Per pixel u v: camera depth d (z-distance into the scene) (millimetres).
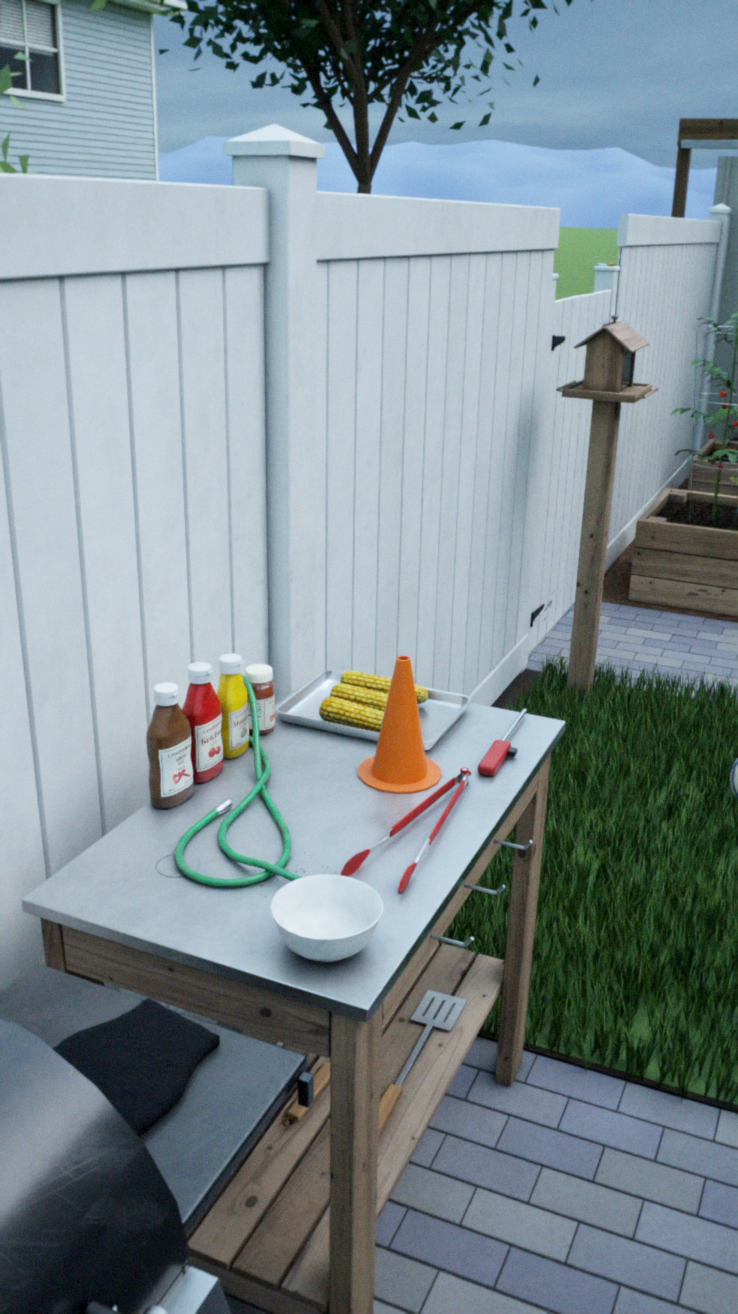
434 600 3444
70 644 1818
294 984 1417
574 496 5010
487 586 3943
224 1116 1187
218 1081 1236
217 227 1978
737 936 2846
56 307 1645
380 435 2848
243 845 1727
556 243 3973
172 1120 1180
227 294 2068
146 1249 949
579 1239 2057
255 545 2336
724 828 3320
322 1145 1922
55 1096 955
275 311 2199
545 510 4573
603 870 3191
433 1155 2245
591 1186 2175
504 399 3754
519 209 3524
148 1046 1265
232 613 2302
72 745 1870
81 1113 957
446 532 3439
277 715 2177
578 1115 2354
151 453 1935
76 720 1868
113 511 1863
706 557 5354
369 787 1912
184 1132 1164
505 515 3999
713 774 3714
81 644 1845
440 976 2366
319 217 2319
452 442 3350
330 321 2474
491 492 3797
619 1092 2420
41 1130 926
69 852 1913
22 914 1820
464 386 3363
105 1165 944
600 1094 2413
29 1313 838
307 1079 1259
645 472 6525
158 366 1909
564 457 4718
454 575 3587
